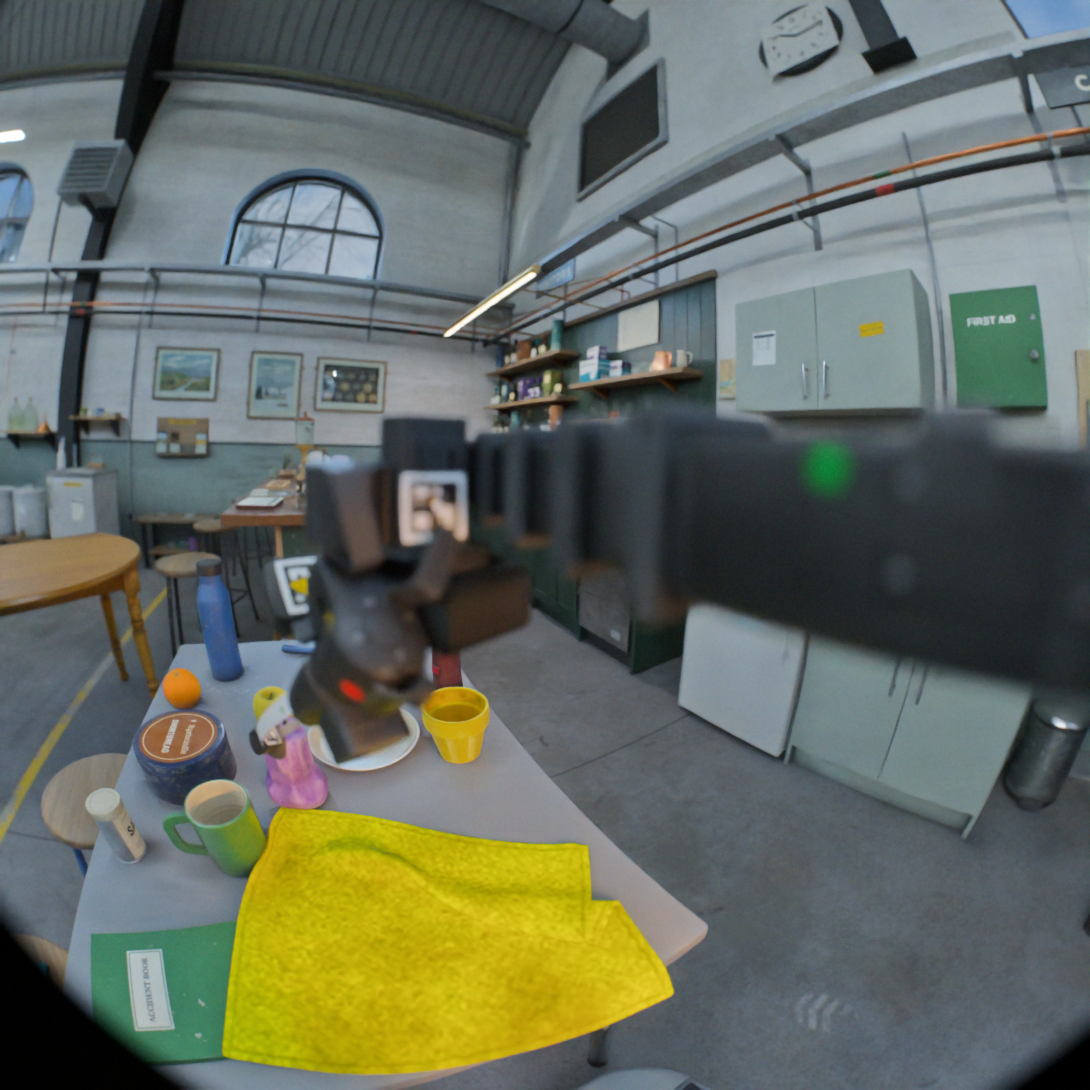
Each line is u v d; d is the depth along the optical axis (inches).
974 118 42.31
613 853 14.82
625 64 120.43
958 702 33.46
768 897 28.32
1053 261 37.57
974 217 47.01
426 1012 5.52
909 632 2.44
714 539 3.87
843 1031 10.13
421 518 7.04
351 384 154.72
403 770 19.17
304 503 6.45
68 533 68.60
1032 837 22.20
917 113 50.63
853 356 56.79
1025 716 37.76
